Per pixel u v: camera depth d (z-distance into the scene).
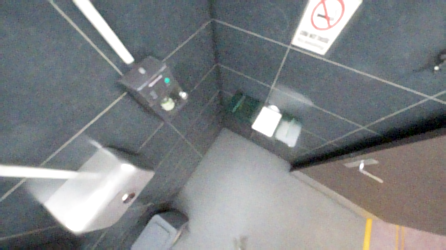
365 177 0.962
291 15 0.553
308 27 0.555
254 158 1.904
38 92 0.335
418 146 0.579
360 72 0.589
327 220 1.601
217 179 1.779
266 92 0.995
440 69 0.430
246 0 0.593
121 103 0.528
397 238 1.536
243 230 1.550
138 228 1.179
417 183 0.743
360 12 0.451
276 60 0.749
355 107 0.730
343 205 1.670
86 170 0.504
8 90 0.296
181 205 1.647
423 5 0.381
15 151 0.347
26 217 0.434
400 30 0.438
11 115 0.316
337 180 1.233
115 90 0.487
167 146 0.963
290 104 0.967
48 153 0.407
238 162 1.877
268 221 1.589
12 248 0.441
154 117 0.718
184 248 1.474
